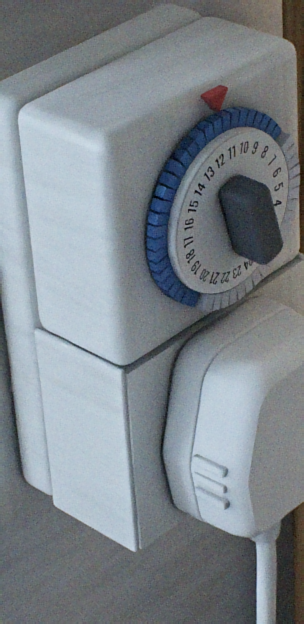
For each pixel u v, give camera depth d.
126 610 0.599
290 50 0.427
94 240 0.406
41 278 0.428
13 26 0.467
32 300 0.436
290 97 0.432
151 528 0.451
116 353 0.420
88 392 0.434
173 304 0.426
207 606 0.636
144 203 0.405
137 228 0.406
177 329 0.431
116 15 0.495
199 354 0.429
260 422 0.423
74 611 0.577
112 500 0.447
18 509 0.482
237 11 0.533
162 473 0.446
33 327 0.441
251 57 0.421
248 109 0.416
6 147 0.415
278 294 0.457
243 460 0.426
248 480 0.428
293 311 0.443
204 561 0.624
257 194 0.408
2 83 0.416
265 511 0.439
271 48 0.424
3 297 0.443
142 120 0.397
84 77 0.417
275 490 0.439
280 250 0.421
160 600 0.612
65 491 0.461
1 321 0.452
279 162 0.427
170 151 0.405
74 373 0.435
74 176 0.401
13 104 0.409
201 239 0.414
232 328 0.435
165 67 0.418
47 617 0.567
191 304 0.425
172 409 0.435
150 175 0.403
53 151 0.402
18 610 0.555
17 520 0.539
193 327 0.437
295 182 0.435
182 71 0.416
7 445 0.470
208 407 0.428
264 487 0.434
